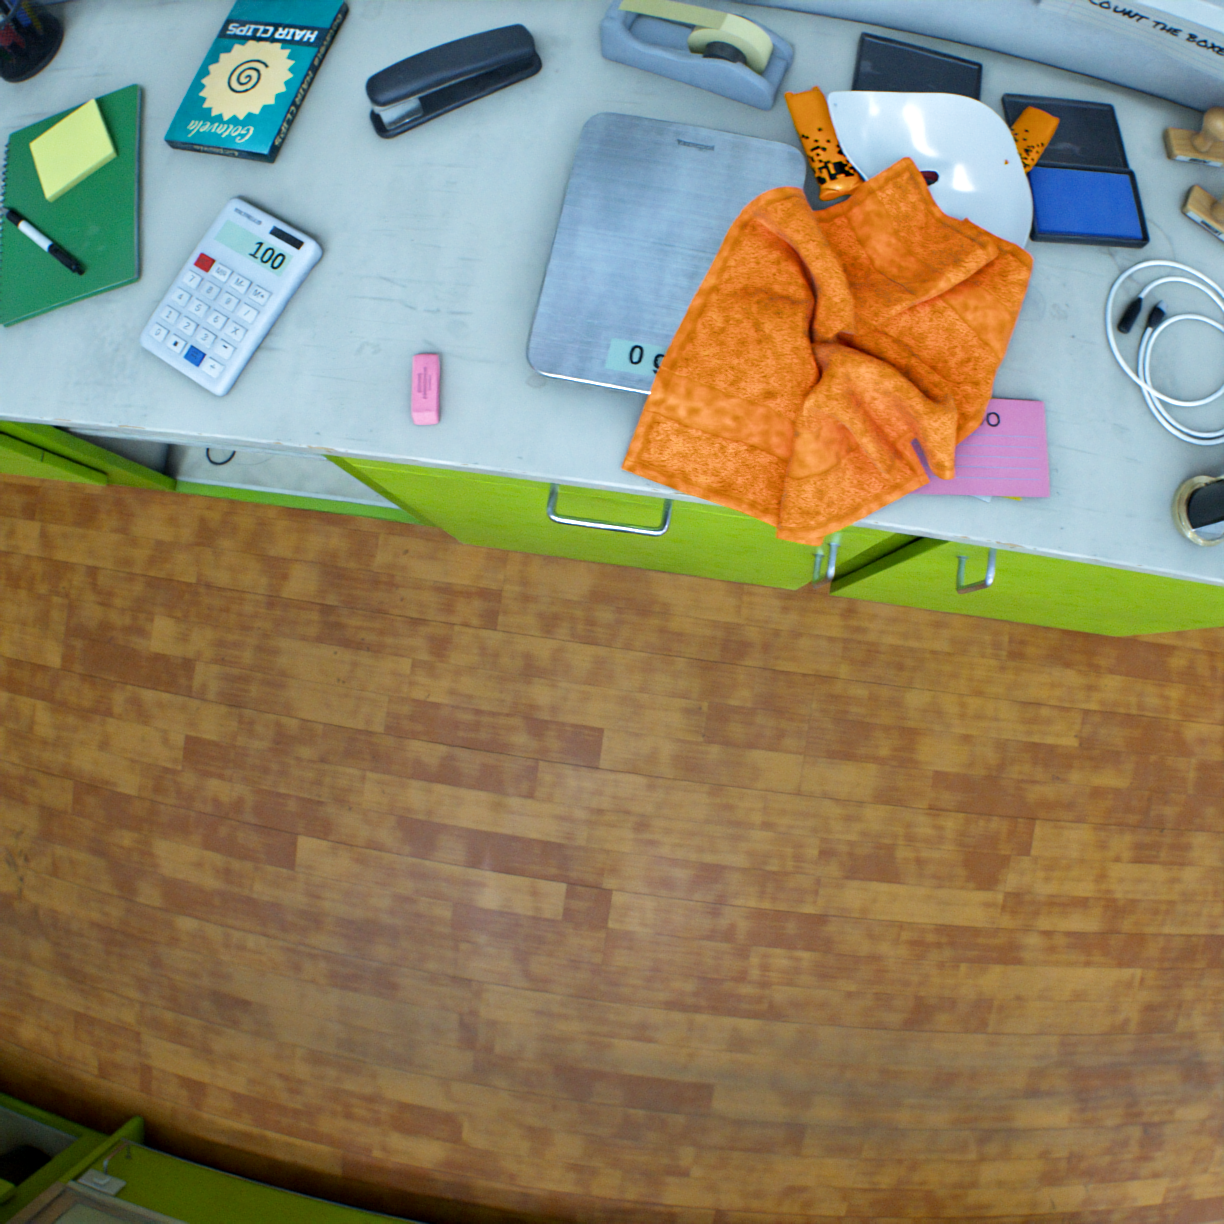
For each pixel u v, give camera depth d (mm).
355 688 1657
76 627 1663
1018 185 748
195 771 1644
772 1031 1612
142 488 1683
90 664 1658
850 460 766
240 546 1675
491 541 1491
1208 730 1654
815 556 1140
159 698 1654
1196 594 993
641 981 1620
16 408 780
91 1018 1603
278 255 771
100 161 777
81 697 1653
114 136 789
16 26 783
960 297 752
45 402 780
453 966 1620
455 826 1639
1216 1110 1592
